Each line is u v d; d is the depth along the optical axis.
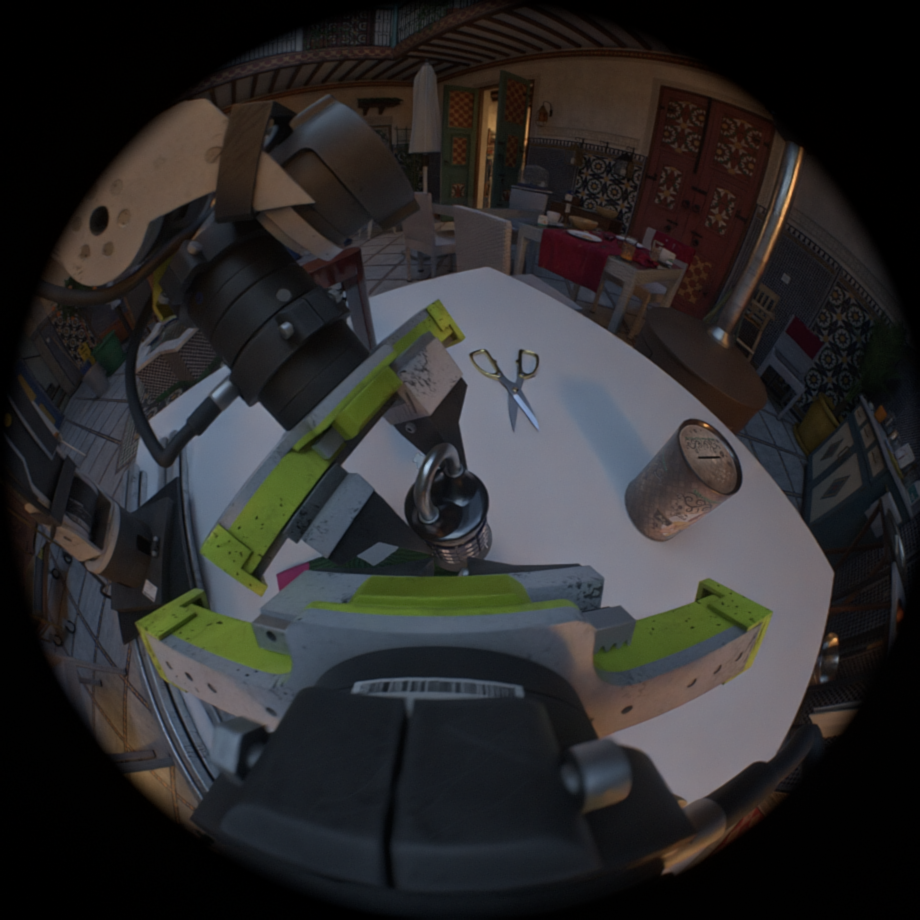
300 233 0.073
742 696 0.177
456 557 0.176
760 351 1.895
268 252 0.081
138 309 1.860
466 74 1.794
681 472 0.236
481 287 0.659
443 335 0.173
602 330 0.578
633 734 0.183
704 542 0.309
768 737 0.118
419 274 2.478
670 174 1.530
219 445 0.366
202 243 0.058
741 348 2.091
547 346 0.519
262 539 0.098
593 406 0.435
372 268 2.619
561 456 0.378
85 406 1.556
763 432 1.565
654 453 0.389
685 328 0.600
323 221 0.076
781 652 0.195
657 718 0.190
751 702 0.166
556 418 0.415
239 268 0.073
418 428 0.166
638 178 1.844
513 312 0.588
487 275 0.712
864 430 0.603
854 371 0.901
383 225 0.098
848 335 0.833
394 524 0.140
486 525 0.177
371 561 0.292
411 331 0.156
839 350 1.000
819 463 1.129
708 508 0.231
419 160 3.744
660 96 0.787
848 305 0.695
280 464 0.106
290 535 0.106
